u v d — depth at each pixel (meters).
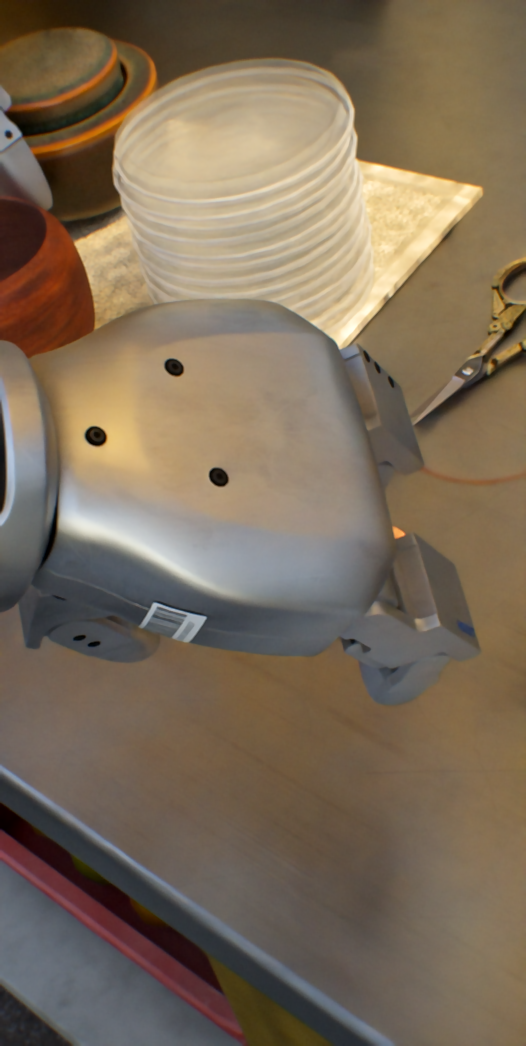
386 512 0.332
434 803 0.436
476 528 0.510
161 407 0.314
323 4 0.807
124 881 0.454
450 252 0.624
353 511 0.325
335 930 0.413
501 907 0.408
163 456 0.308
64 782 0.468
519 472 0.525
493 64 0.726
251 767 0.458
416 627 0.349
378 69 0.744
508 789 0.434
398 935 0.409
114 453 0.304
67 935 1.053
